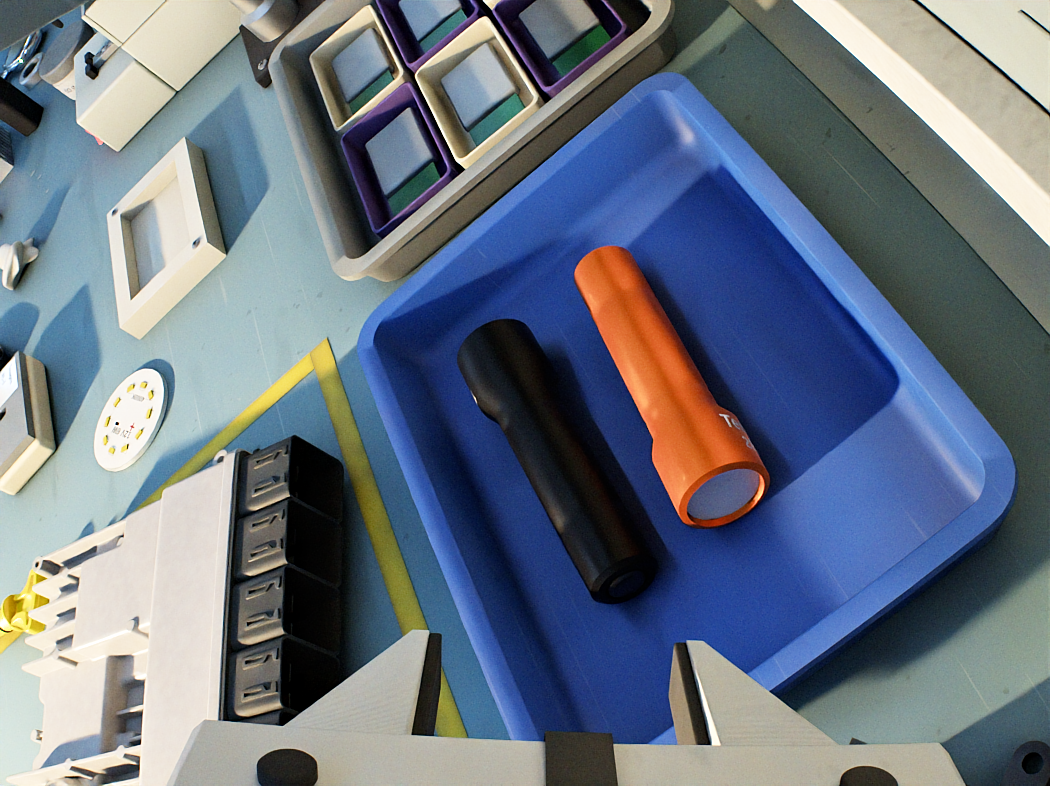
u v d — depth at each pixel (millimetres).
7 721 623
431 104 594
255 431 596
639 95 487
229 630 480
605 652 419
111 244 748
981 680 340
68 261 815
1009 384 377
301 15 749
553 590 444
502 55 605
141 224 756
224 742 119
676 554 420
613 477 451
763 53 507
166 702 485
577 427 453
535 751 121
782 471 410
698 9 544
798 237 409
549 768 116
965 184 422
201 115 789
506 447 488
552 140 544
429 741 122
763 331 440
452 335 532
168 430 643
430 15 648
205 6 788
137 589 539
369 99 644
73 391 728
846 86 476
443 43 616
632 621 418
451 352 531
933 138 440
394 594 493
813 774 118
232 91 778
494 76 587
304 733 122
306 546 520
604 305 455
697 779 117
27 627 616
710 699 169
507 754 120
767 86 497
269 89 747
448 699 454
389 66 652
